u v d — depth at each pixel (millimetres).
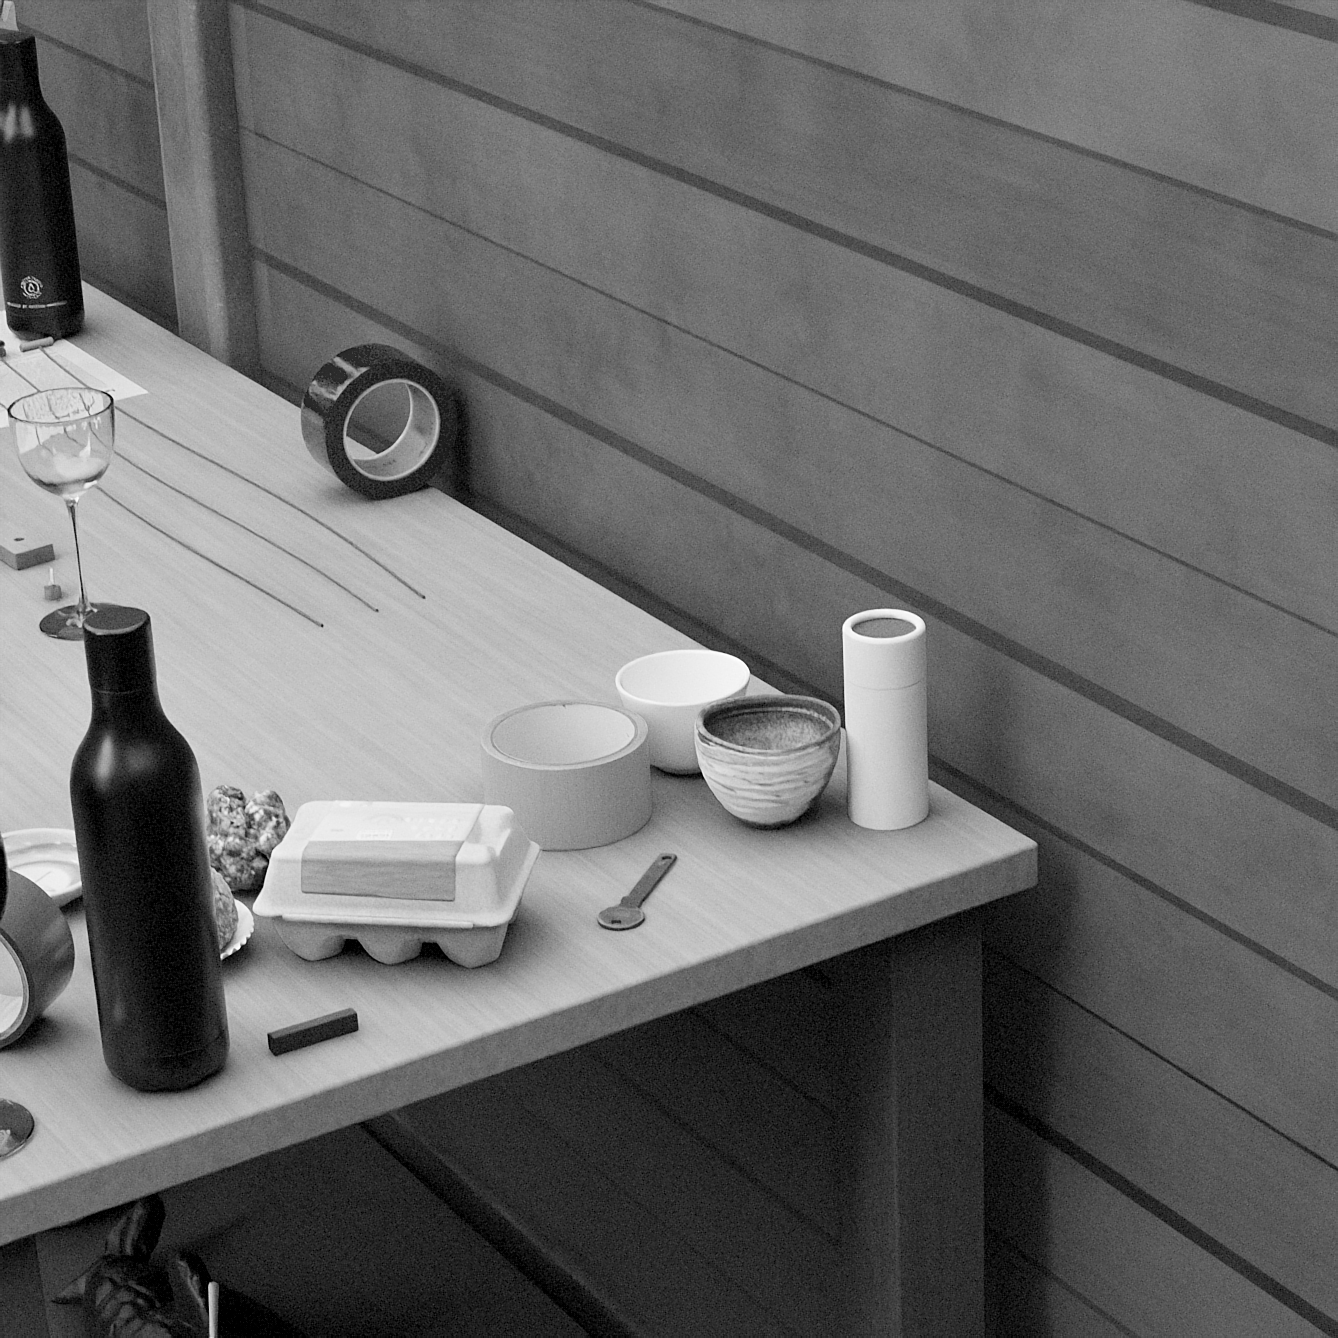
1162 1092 2187
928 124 2139
